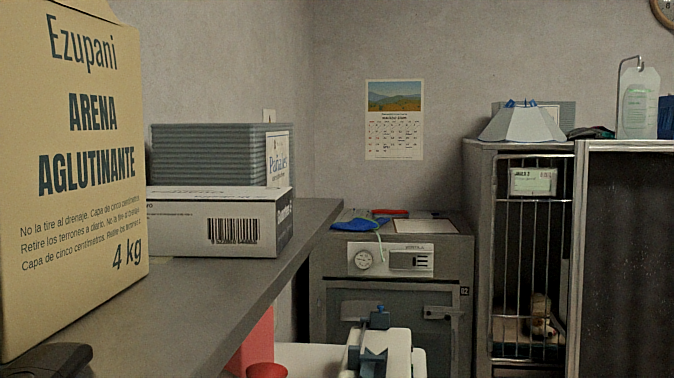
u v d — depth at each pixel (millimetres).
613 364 1657
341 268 2072
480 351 1942
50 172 394
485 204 1885
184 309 470
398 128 2585
